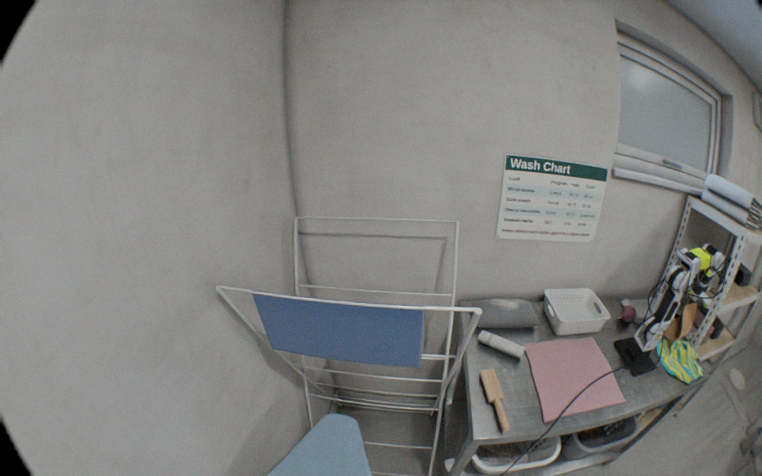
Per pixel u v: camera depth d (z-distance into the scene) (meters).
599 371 0.640
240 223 0.643
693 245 0.810
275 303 0.504
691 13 0.289
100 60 0.156
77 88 0.134
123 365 0.257
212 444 0.432
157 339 0.352
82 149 0.181
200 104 0.433
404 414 1.411
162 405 0.323
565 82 0.670
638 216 0.817
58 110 0.112
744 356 0.839
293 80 0.768
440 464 1.098
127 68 0.220
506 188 0.854
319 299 0.484
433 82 0.739
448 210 0.915
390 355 0.530
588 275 0.959
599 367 0.654
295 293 0.988
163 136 0.353
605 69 0.613
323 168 0.897
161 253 0.381
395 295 1.094
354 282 1.088
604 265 0.930
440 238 0.964
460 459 0.668
